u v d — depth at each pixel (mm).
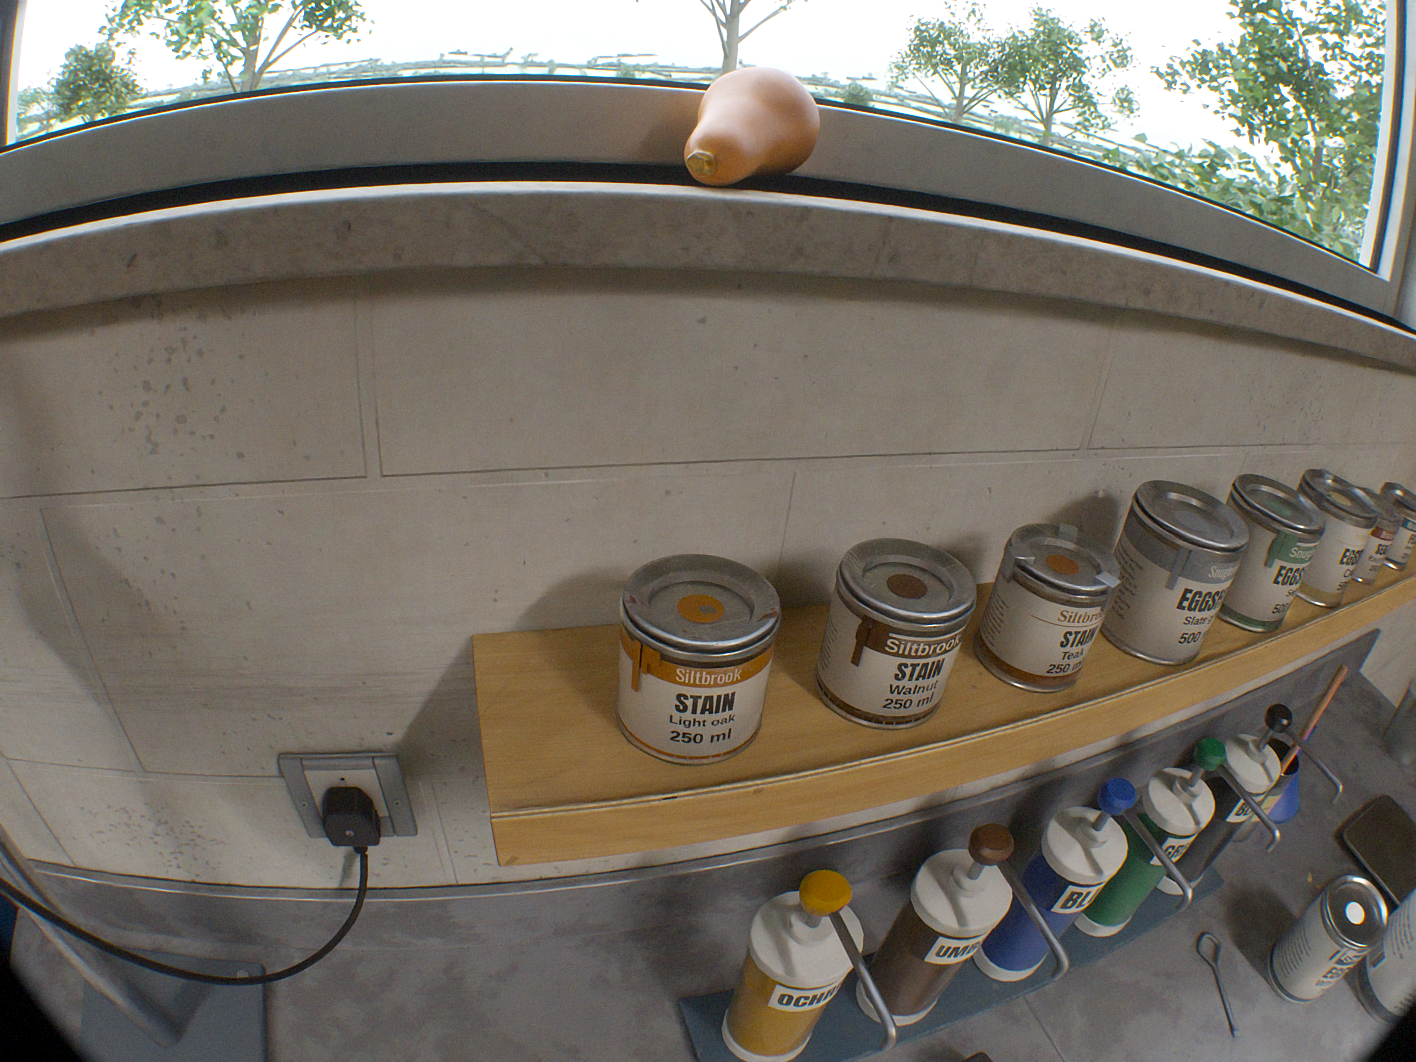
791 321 404
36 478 301
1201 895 638
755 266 352
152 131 333
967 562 529
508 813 302
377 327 340
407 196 290
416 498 387
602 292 367
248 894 476
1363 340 541
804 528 471
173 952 464
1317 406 603
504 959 567
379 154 397
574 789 343
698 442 422
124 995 329
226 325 312
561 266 327
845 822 646
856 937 438
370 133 389
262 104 355
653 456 418
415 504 388
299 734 434
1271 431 590
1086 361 478
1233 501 512
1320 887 627
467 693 456
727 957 602
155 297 291
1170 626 450
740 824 344
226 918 480
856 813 644
